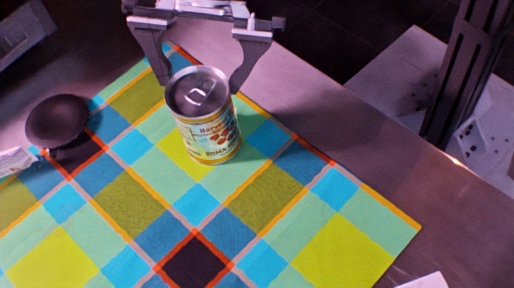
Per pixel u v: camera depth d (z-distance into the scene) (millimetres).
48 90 728
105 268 582
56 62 753
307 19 1828
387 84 1079
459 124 911
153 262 583
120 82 721
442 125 918
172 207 613
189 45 746
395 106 1037
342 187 609
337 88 684
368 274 554
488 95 926
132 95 708
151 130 675
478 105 918
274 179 622
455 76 806
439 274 416
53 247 603
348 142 641
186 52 739
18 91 732
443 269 551
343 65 1709
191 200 615
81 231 611
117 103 703
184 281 569
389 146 633
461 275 546
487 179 950
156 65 567
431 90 1049
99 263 588
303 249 575
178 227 601
